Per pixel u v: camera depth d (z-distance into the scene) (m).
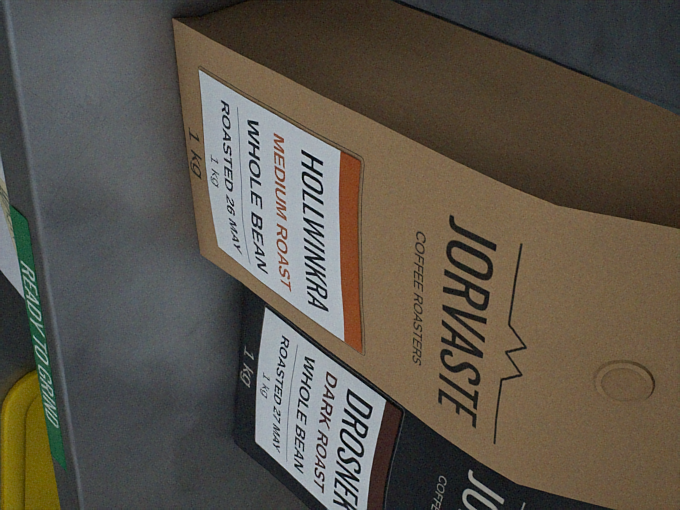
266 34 0.444
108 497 0.576
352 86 0.400
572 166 0.359
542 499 0.437
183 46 0.456
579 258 0.329
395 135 0.365
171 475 0.606
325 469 0.552
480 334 0.371
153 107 0.474
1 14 0.405
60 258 0.476
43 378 0.537
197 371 0.580
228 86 0.436
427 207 0.363
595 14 0.187
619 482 0.379
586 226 0.322
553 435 0.375
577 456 0.377
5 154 0.463
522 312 0.351
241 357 0.593
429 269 0.375
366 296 0.417
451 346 0.387
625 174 0.362
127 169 0.480
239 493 0.664
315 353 0.530
